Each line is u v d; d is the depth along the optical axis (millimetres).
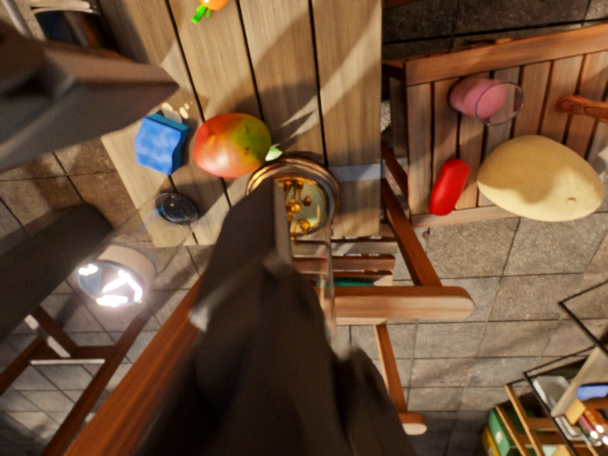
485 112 403
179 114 373
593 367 1215
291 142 387
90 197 1140
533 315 1398
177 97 362
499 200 483
